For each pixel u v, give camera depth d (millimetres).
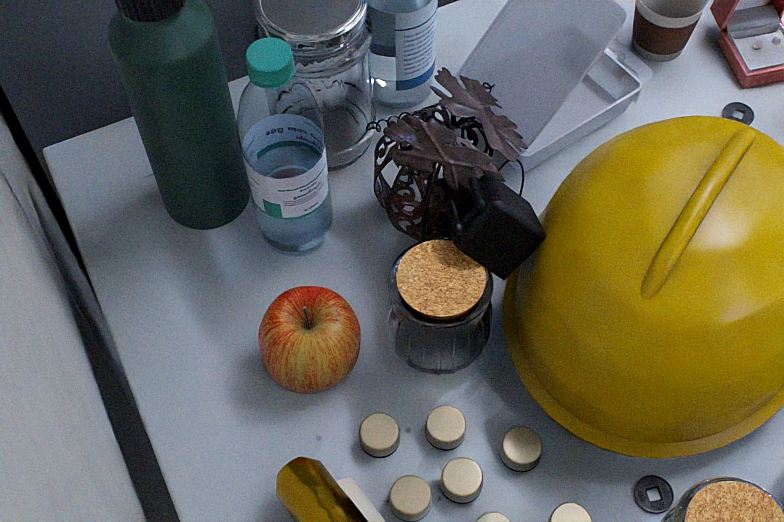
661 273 636
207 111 725
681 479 721
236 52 1018
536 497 716
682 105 905
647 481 718
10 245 620
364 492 719
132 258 827
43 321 628
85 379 734
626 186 674
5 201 691
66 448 510
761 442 735
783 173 682
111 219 847
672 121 719
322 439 741
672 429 685
